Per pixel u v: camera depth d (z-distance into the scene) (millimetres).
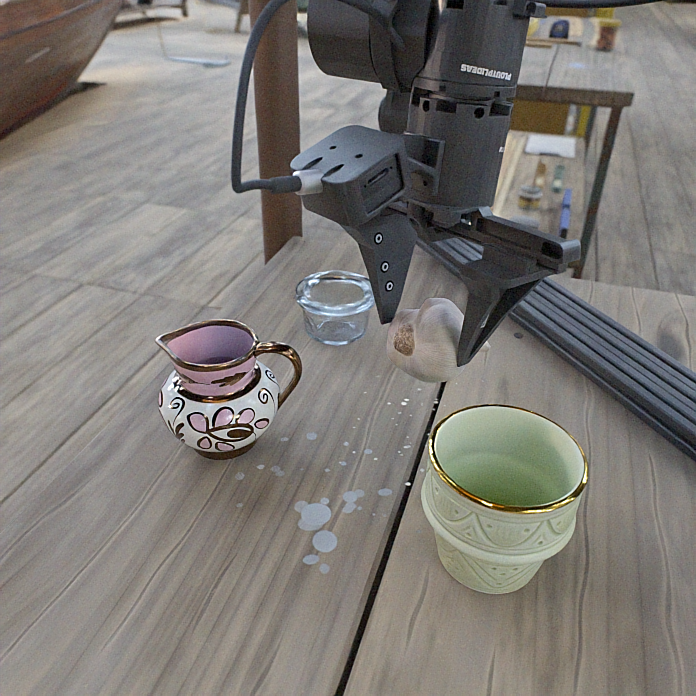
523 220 2138
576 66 1899
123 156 3631
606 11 3525
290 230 751
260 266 2500
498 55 322
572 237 2116
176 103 4710
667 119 4572
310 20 353
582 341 524
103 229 2771
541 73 1802
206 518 385
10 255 2540
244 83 268
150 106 4619
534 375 515
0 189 3154
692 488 413
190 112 4494
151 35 7468
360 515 389
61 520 382
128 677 303
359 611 336
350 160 309
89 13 4255
